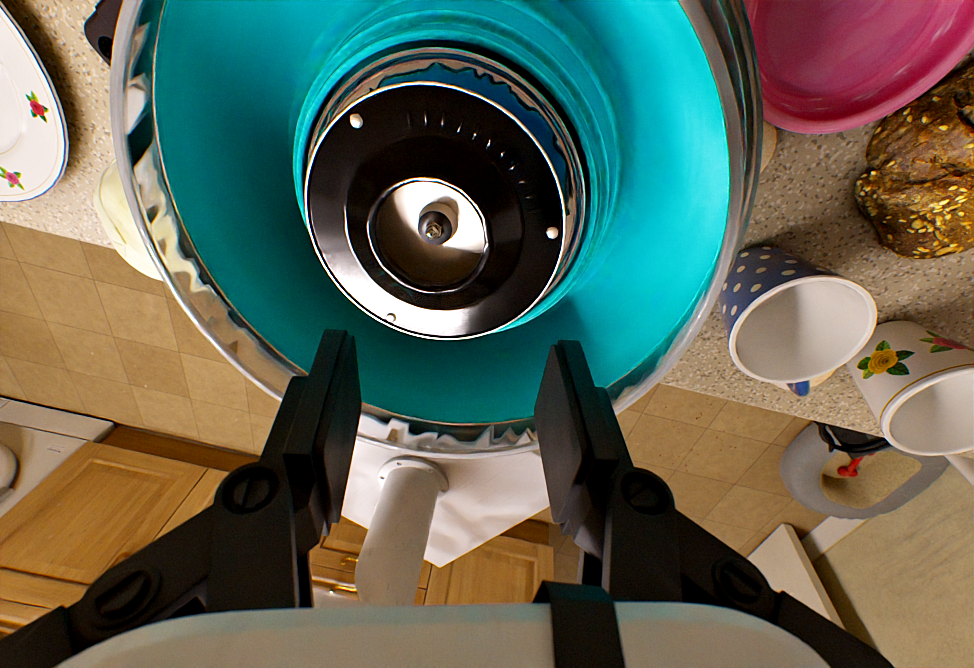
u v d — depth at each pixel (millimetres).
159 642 50
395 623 54
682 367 402
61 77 319
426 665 51
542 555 1878
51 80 321
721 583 81
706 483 1810
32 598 1404
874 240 321
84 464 1769
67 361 1811
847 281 260
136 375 1815
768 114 259
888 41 252
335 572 1647
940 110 258
